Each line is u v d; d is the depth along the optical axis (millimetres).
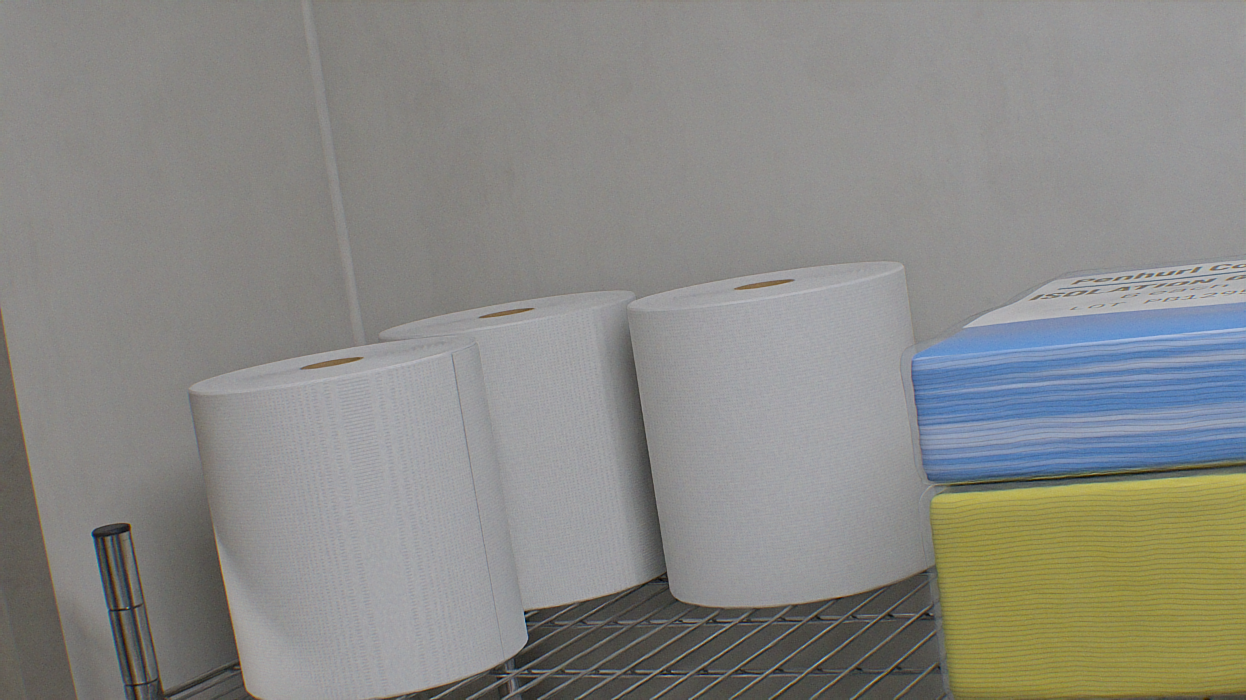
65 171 1412
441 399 1229
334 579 1206
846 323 1283
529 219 1599
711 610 1581
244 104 1593
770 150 1489
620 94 1541
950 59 1409
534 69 1574
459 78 1609
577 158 1569
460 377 1246
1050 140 1383
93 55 1444
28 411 1363
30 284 1374
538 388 1381
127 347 1456
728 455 1291
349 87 1663
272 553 1214
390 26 1633
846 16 1441
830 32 1449
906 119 1433
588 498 1397
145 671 1269
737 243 1515
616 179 1555
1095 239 1380
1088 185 1376
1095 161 1370
